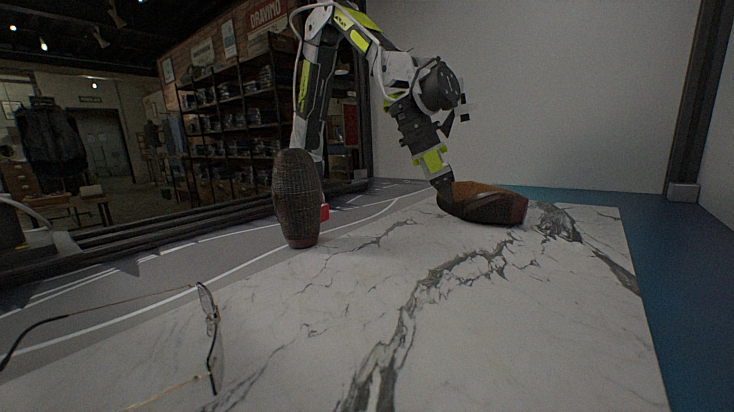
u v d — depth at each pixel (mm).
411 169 1020
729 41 506
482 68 804
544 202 611
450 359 204
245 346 228
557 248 379
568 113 705
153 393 189
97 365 216
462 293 286
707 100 538
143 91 8112
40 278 370
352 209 643
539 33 707
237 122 3341
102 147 10622
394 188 867
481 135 845
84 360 222
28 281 362
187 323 261
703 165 546
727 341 208
